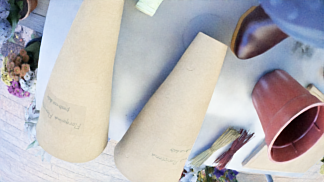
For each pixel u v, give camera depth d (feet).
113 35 0.961
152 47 1.208
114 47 1.011
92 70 0.943
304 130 1.134
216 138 1.662
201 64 1.025
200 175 2.324
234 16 1.086
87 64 0.922
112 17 0.913
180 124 1.086
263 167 1.907
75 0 1.027
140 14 1.093
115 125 1.567
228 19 1.099
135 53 1.229
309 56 1.207
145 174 1.157
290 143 1.172
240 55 1.080
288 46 1.174
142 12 1.086
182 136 1.109
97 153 1.172
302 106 0.857
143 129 1.173
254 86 1.364
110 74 1.076
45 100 0.998
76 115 0.986
